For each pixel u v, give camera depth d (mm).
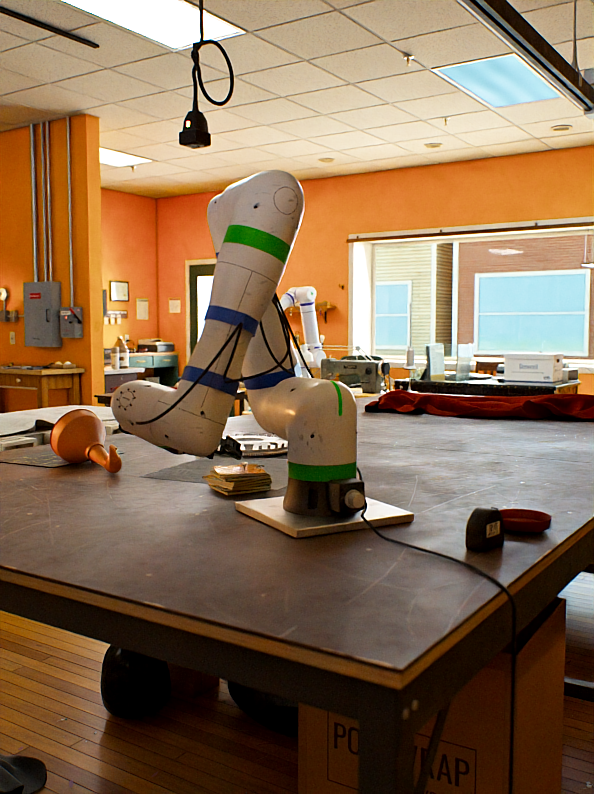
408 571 1219
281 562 1266
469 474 2028
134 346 10509
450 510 1627
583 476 2000
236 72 5552
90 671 2897
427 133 7288
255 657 998
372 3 4372
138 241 10663
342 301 9400
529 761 1514
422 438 2690
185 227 10654
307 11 4481
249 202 1426
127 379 7324
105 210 10158
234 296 1411
